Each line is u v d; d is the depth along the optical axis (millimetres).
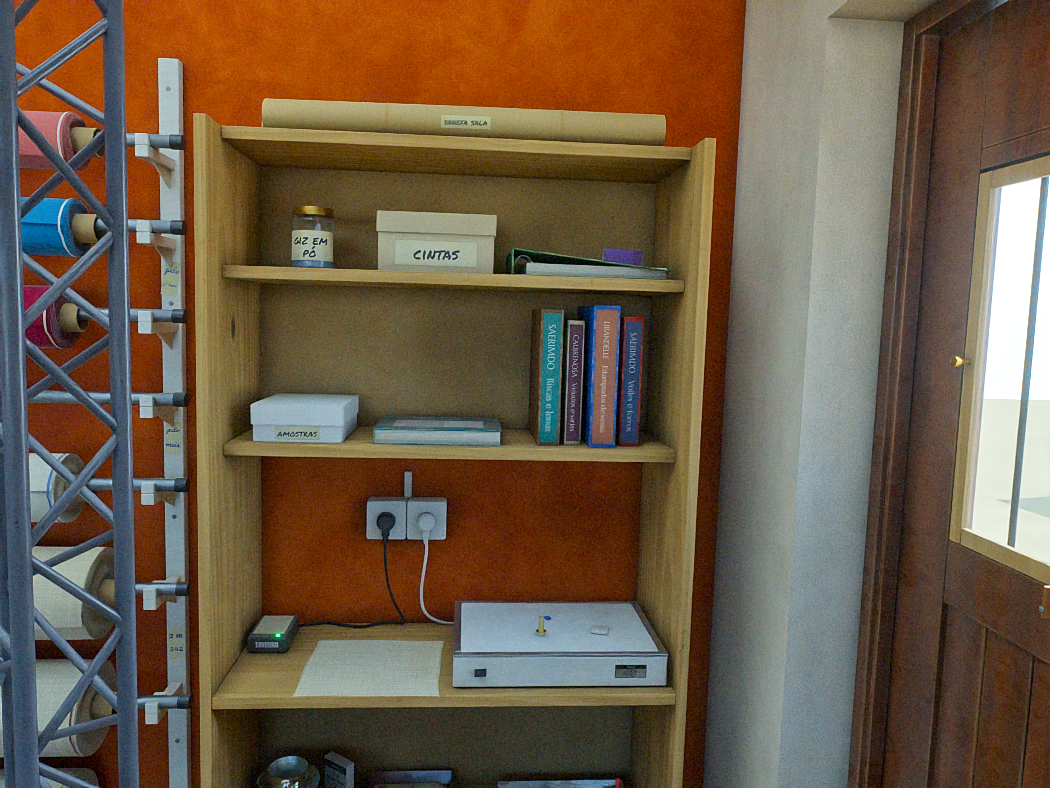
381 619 1732
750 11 1631
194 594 1695
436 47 1620
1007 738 1076
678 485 1448
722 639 1716
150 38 1576
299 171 1612
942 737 1219
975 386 1154
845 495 1363
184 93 1592
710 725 1784
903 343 1294
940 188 1242
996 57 1119
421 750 1757
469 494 1719
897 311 1300
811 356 1333
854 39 1285
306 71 1605
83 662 434
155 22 1574
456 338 1671
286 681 1435
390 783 1746
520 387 1691
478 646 1457
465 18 1618
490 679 1426
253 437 1436
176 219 1588
